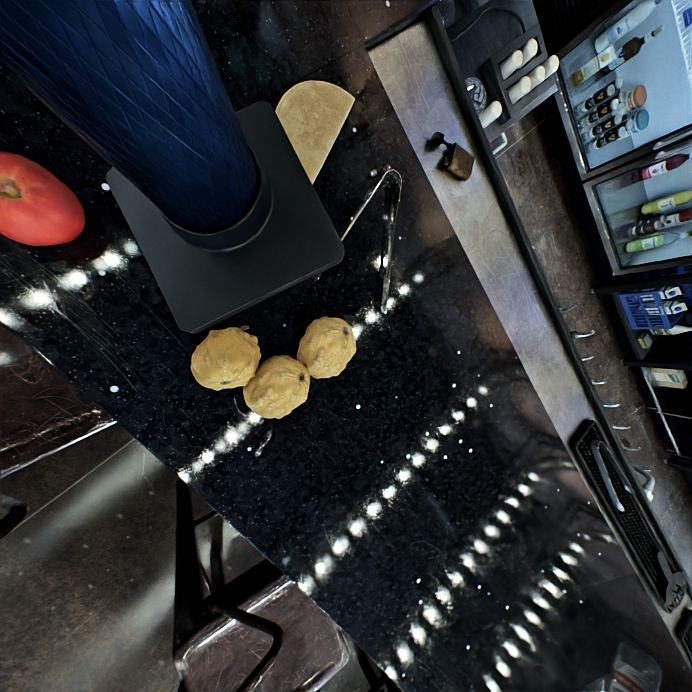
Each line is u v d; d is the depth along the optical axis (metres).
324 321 0.334
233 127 0.085
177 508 1.105
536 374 0.576
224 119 0.079
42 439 0.546
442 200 0.466
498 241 0.518
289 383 0.312
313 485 0.394
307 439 0.387
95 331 0.295
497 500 0.533
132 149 0.070
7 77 0.267
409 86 0.432
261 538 0.371
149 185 0.083
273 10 0.344
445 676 0.503
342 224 0.389
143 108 0.062
